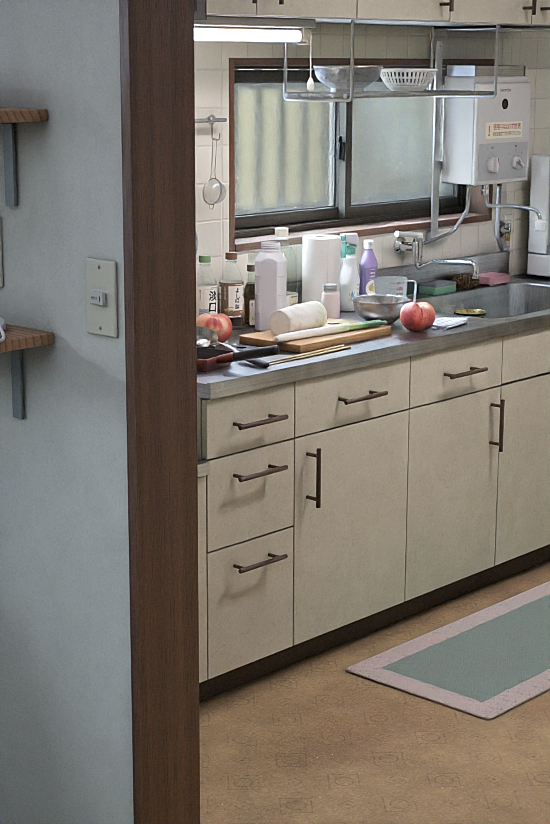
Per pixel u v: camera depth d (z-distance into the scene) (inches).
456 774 133.65
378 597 162.79
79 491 101.74
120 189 94.33
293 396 147.97
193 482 100.96
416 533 166.01
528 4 179.69
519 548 181.51
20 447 105.34
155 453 98.04
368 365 155.65
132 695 100.87
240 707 147.28
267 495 147.41
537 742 139.99
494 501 176.12
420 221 193.90
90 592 102.66
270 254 163.97
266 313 165.12
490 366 171.41
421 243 188.16
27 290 102.09
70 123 96.50
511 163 194.55
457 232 199.04
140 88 92.49
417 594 167.87
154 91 93.33
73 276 98.66
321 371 149.69
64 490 102.81
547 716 145.55
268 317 165.19
